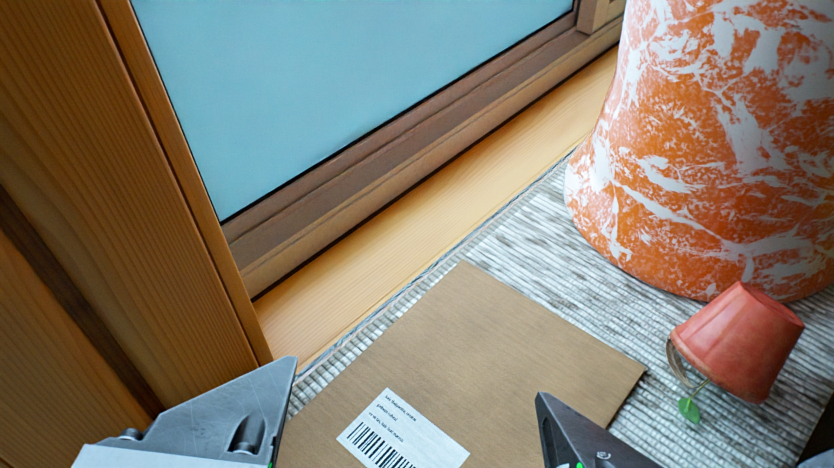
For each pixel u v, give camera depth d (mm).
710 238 432
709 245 435
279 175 559
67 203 257
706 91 372
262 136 521
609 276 480
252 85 487
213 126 478
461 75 696
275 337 509
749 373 359
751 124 369
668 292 466
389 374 420
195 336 359
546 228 523
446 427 389
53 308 280
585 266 489
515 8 710
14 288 259
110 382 327
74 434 326
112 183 271
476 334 441
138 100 266
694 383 408
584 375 412
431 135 661
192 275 336
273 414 163
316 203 588
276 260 541
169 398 368
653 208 446
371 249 579
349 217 590
